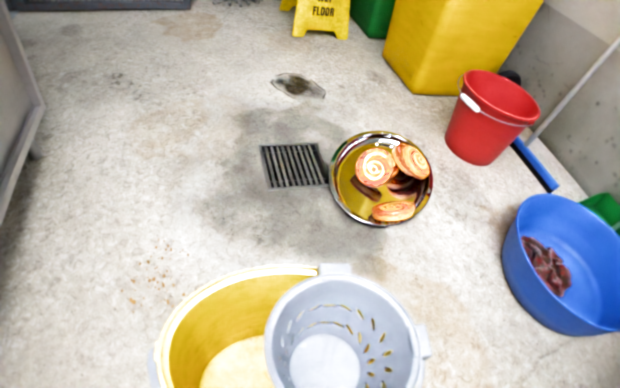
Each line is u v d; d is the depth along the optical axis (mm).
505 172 1275
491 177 1236
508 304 886
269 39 1636
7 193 670
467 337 804
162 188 943
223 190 977
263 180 1027
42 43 1336
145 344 672
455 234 1020
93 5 1568
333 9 1668
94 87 1186
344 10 1685
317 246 910
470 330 818
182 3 1683
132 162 984
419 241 979
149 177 960
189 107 1192
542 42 1413
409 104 1459
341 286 539
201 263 819
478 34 1304
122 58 1338
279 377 428
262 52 1537
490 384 732
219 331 624
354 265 891
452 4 1174
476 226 1057
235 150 1090
